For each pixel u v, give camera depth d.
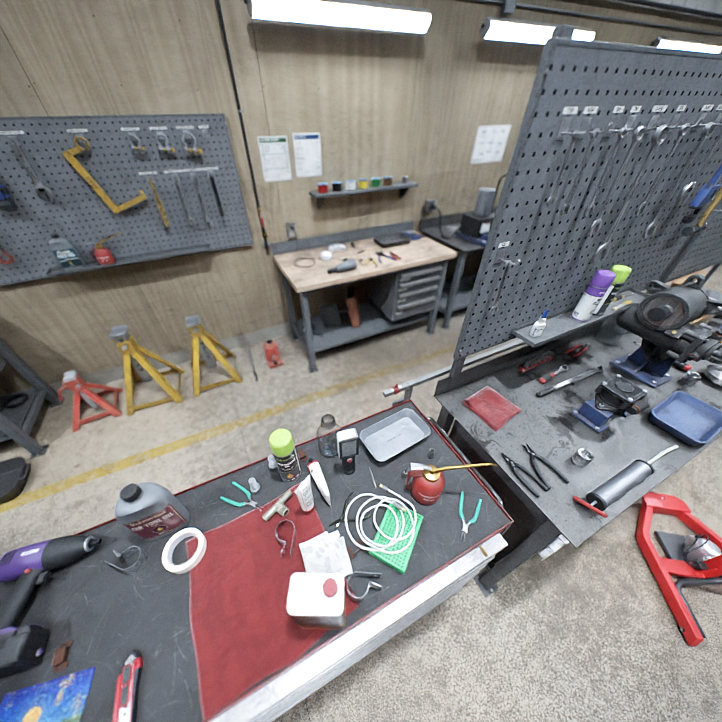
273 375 2.719
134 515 0.720
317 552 0.793
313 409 2.410
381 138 2.435
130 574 0.764
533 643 1.354
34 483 1.952
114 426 2.297
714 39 3.350
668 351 1.225
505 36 2.258
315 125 2.183
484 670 1.290
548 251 0.984
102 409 2.428
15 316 2.082
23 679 0.624
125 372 2.259
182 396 2.530
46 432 2.259
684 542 1.628
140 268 2.239
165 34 1.631
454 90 2.461
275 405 2.445
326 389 2.579
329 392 2.551
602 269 1.221
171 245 2.204
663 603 1.458
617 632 1.379
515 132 2.946
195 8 1.623
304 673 0.651
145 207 2.006
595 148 0.799
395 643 1.357
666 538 1.643
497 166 3.093
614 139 0.810
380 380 2.658
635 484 0.967
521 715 1.194
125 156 1.818
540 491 0.991
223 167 2.062
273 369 2.781
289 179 2.318
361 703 1.222
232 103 1.916
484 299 0.987
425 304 2.897
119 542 0.820
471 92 2.531
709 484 1.911
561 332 1.192
